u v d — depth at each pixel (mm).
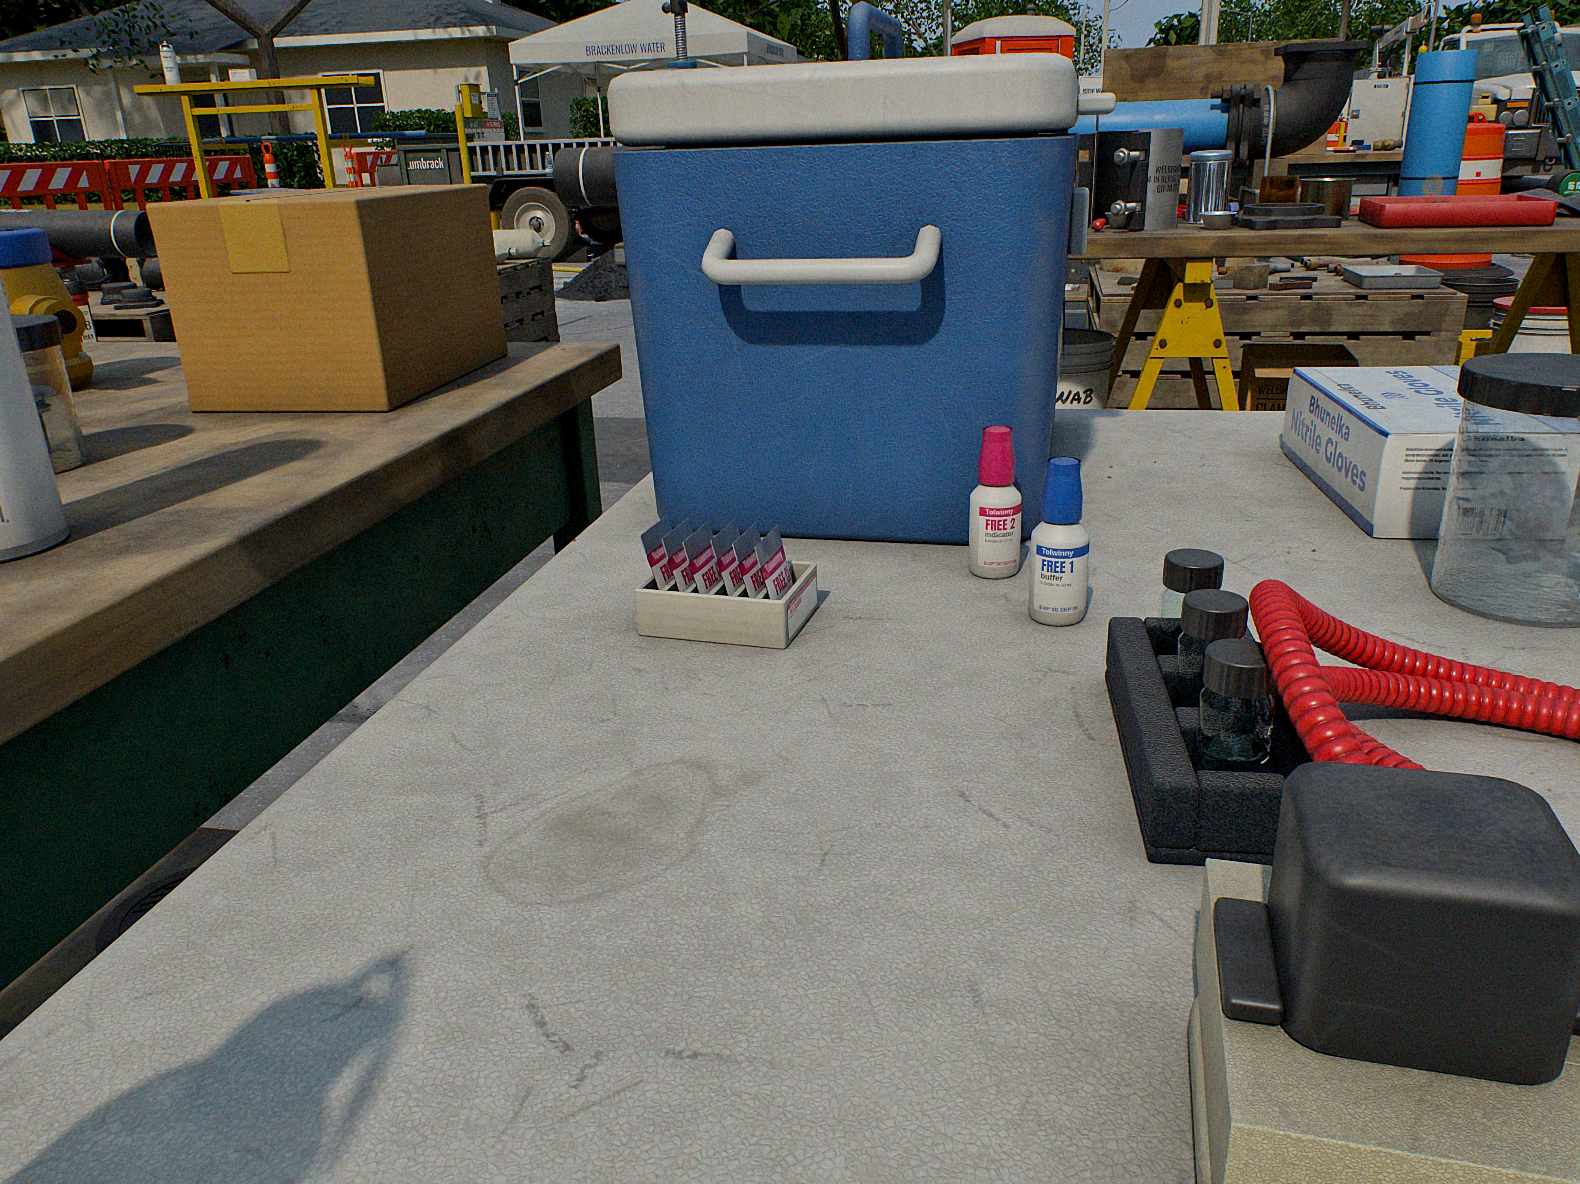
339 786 473
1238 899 293
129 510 641
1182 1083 313
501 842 431
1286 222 2277
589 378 1055
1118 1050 325
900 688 540
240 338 852
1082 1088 312
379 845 432
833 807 447
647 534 610
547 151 10463
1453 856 240
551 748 497
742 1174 290
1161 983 349
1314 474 818
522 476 1018
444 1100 315
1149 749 417
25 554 569
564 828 439
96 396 955
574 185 2543
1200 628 440
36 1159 301
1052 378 699
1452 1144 230
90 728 556
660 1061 326
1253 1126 236
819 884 401
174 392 960
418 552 849
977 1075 318
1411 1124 235
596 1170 292
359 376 851
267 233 820
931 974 356
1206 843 399
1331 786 266
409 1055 332
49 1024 348
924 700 528
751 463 730
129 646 525
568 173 2535
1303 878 245
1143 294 2968
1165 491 816
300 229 817
